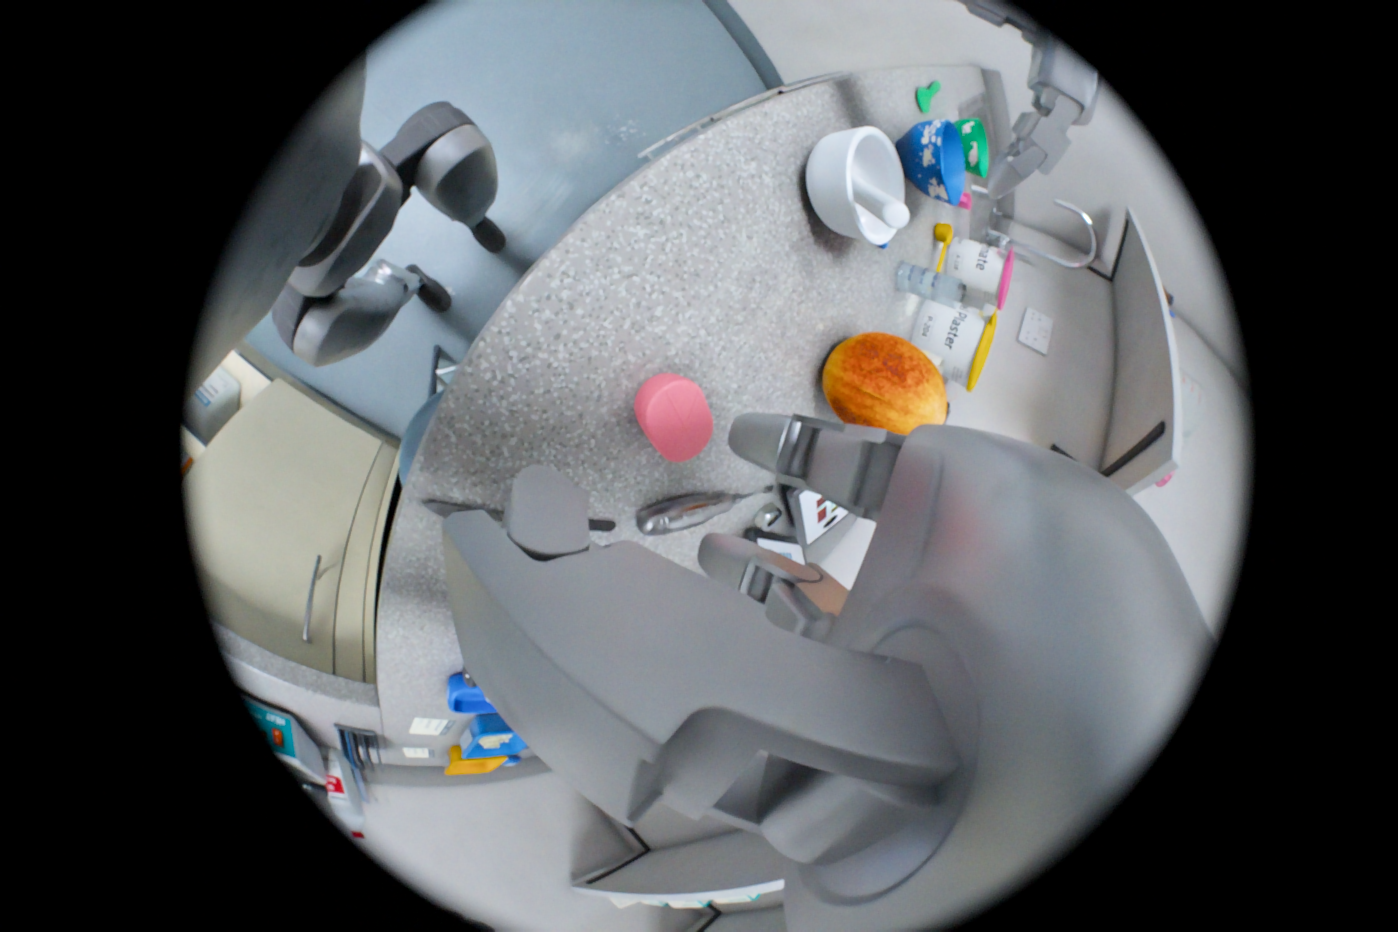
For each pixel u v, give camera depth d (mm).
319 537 209
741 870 150
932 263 369
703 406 202
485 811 220
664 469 248
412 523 127
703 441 220
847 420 287
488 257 612
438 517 140
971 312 355
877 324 344
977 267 357
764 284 209
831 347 305
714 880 135
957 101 175
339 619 168
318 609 136
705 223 156
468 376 122
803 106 126
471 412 131
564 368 156
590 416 183
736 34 393
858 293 286
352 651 156
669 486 263
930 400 225
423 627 154
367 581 271
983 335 333
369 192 63
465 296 629
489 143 144
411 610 142
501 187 507
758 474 343
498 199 525
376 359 503
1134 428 178
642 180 120
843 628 53
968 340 356
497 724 257
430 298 534
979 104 198
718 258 176
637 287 157
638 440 217
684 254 161
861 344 257
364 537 321
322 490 261
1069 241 382
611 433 199
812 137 148
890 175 161
